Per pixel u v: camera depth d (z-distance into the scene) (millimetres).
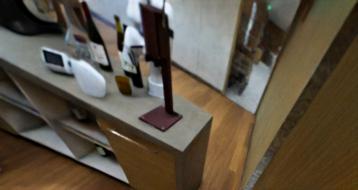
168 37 656
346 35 671
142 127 762
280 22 9217
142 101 892
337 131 991
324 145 1086
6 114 1069
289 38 2842
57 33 932
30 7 795
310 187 1432
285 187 1523
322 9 1112
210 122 1177
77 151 1198
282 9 6011
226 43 3158
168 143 774
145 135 766
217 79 3714
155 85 936
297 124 1025
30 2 786
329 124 972
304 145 1127
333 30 735
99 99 749
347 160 1125
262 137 1702
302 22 1901
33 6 799
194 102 3030
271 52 12710
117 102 793
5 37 724
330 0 989
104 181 1346
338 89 827
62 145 1249
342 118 927
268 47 12272
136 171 1088
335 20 758
